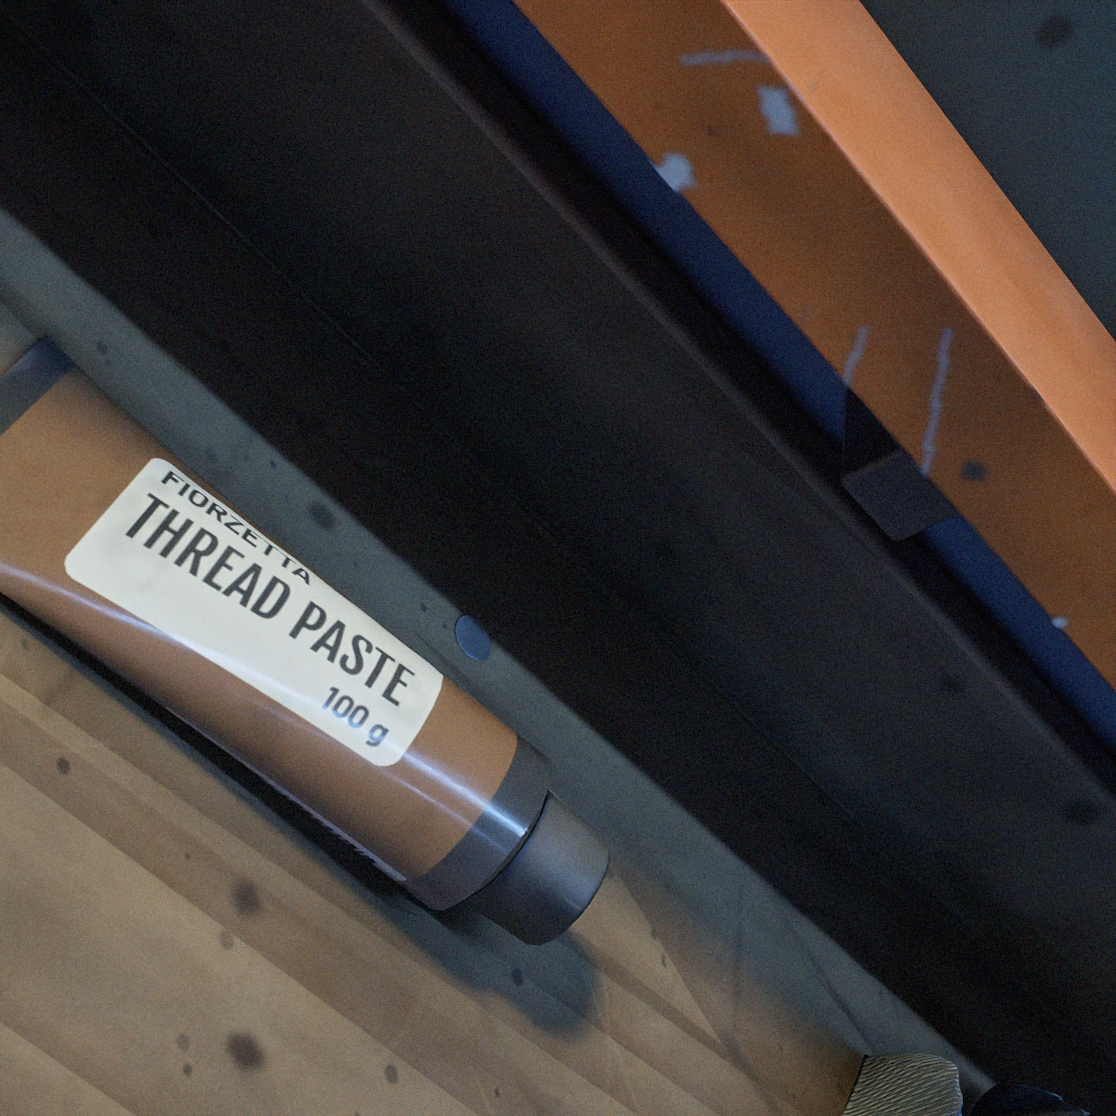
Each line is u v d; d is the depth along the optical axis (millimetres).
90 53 342
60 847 267
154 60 340
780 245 240
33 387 299
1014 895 485
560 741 383
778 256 241
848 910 452
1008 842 468
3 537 275
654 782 406
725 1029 385
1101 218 334
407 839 295
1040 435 255
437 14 339
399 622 357
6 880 257
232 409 344
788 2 276
